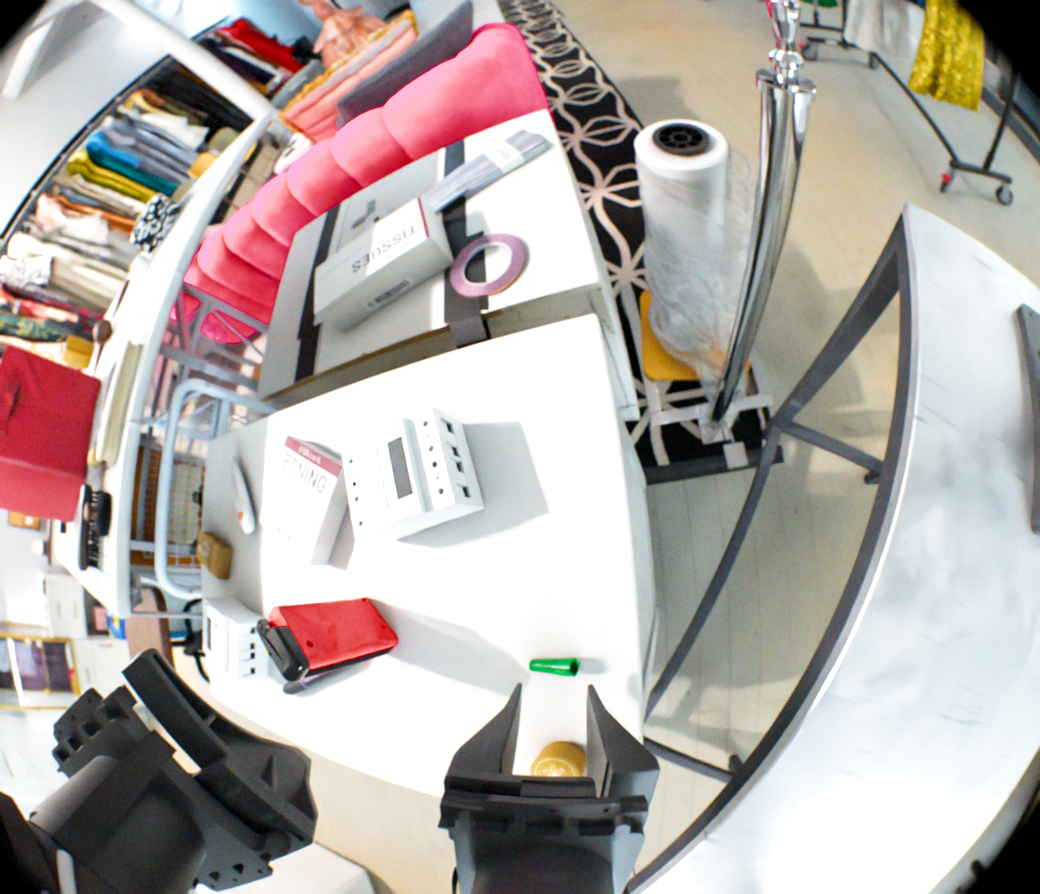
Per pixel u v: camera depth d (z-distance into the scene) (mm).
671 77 1244
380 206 699
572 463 270
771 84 132
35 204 1159
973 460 129
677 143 426
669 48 1300
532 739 234
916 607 135
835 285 841
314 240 781
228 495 443
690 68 1213
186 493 972
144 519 989
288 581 362
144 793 54
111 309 904
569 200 506
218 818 68
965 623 109
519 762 232
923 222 157
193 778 75
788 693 699
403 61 812
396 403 346
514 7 2208
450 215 597
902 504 155
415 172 685
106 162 1745
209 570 412
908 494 154
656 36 1365
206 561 418
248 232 1178
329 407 385
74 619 1584
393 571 310
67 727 56
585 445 269
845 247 832
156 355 392
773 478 851
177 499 915
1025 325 93
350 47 3359
